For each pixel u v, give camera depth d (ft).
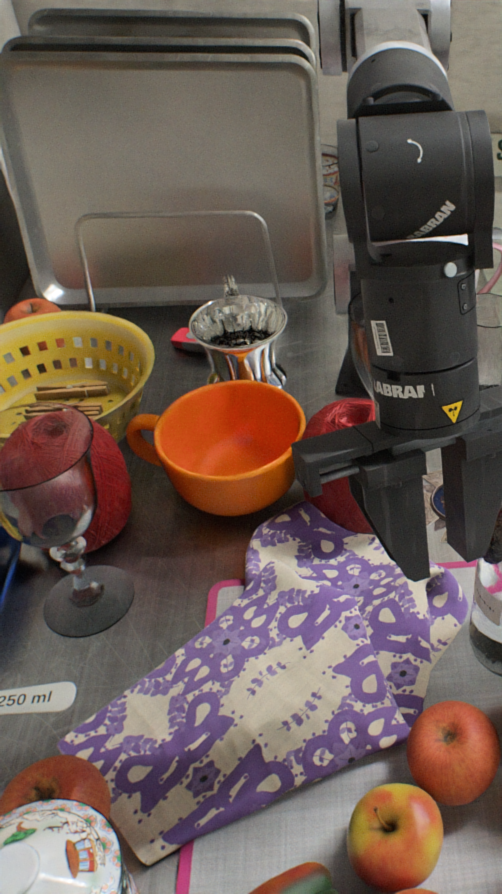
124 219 2.977
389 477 1.328
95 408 2.630
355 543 2.286
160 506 2.377
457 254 1.252
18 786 1.564
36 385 2.747
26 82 2.716
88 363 2.883
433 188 1.147
